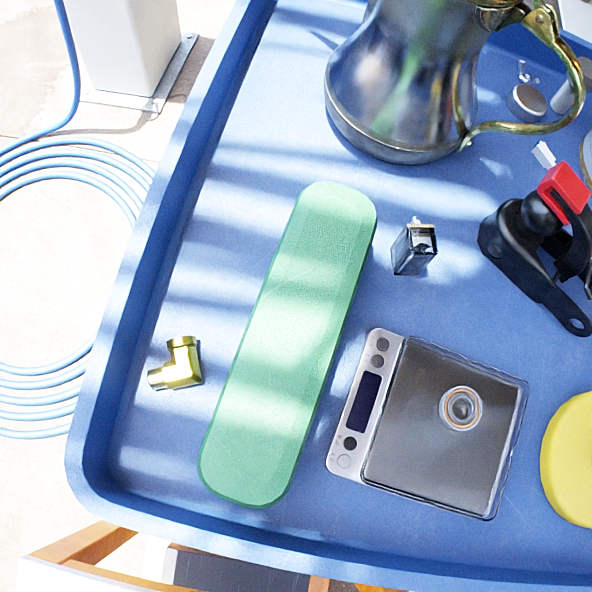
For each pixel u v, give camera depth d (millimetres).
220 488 256
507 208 342
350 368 339
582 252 305
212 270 346
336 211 301
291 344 278
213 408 323
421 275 361
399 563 281
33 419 1018
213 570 774
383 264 360
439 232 372
